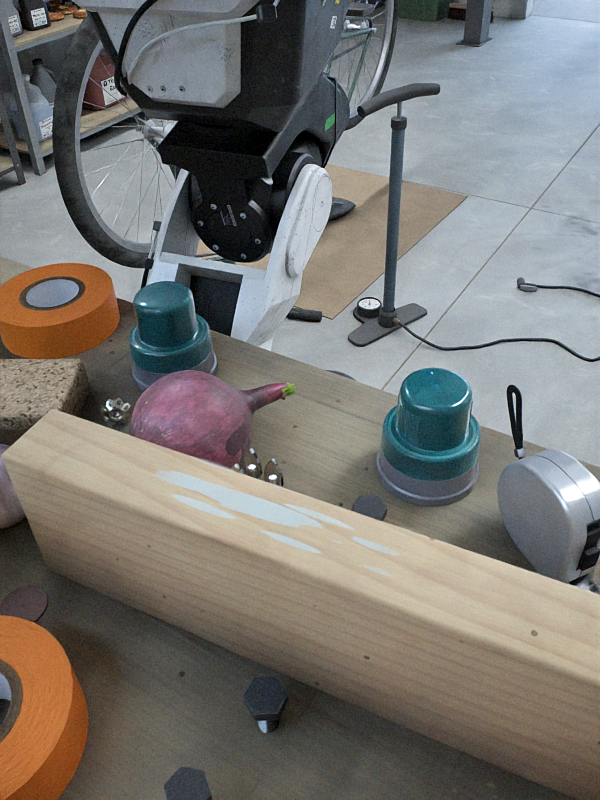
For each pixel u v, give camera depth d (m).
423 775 0.306
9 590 0.387
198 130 0.766
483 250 2.471
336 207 2.659
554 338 2.067
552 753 0.281
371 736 0.320
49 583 0.389
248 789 0.304
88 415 0.495
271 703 0.306
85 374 0.503
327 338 2.103
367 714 0.328
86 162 3.202
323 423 0.481
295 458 0.457
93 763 0.315
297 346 2.078
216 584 0.320
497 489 0.398
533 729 0.277
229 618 0.333
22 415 0.454
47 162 3.221
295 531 0.298
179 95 0.683
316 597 0.289
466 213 2.689
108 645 0.360
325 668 0.321
